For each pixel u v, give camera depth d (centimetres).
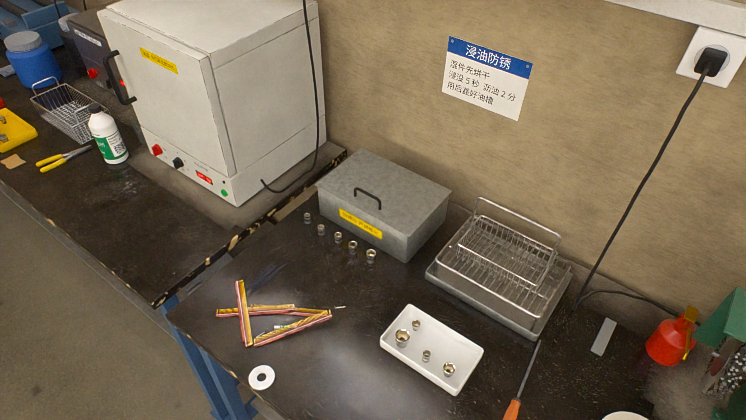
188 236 132.7
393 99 137.8
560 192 121.6
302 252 129.4
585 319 116.4
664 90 93.7
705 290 112.8
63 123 167.6
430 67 123.8
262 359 107.9
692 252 109.3
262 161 138.9
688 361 109.2
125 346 197.0
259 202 142.3
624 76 96.6
